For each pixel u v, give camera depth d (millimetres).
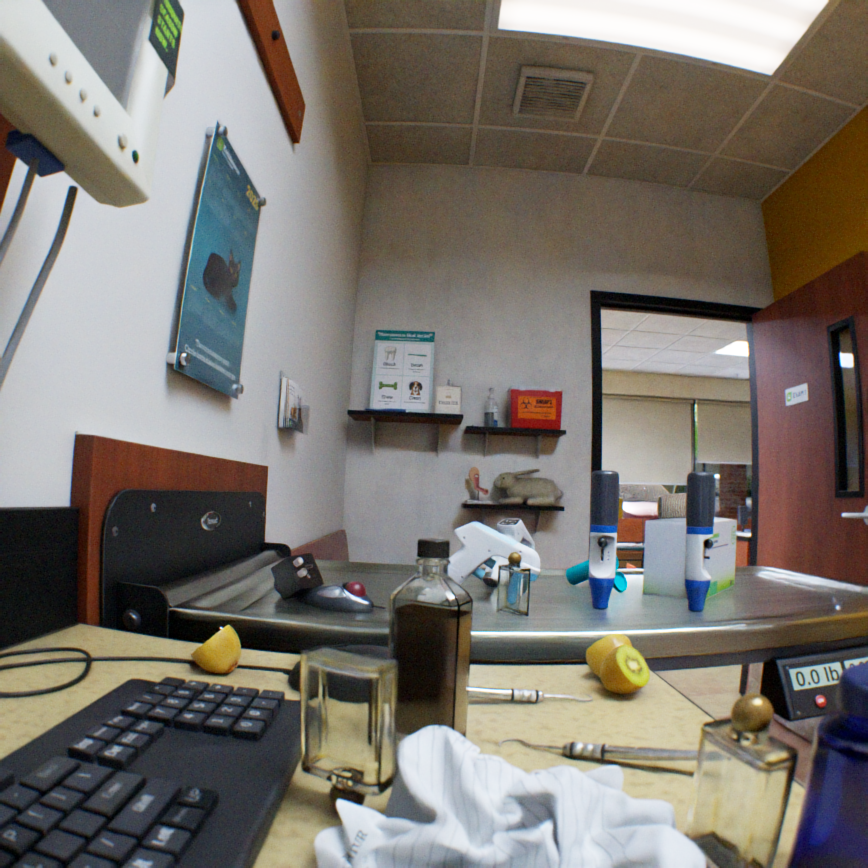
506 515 2583
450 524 2579
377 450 2617
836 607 696
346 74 1973
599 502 794
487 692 421
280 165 1272
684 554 861
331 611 718
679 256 2735
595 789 221
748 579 1024
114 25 280
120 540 602
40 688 341
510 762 317
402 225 2747
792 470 2284
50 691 337
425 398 2583
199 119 795
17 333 288
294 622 606
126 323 659
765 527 2480
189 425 880
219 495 934
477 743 346
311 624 605
